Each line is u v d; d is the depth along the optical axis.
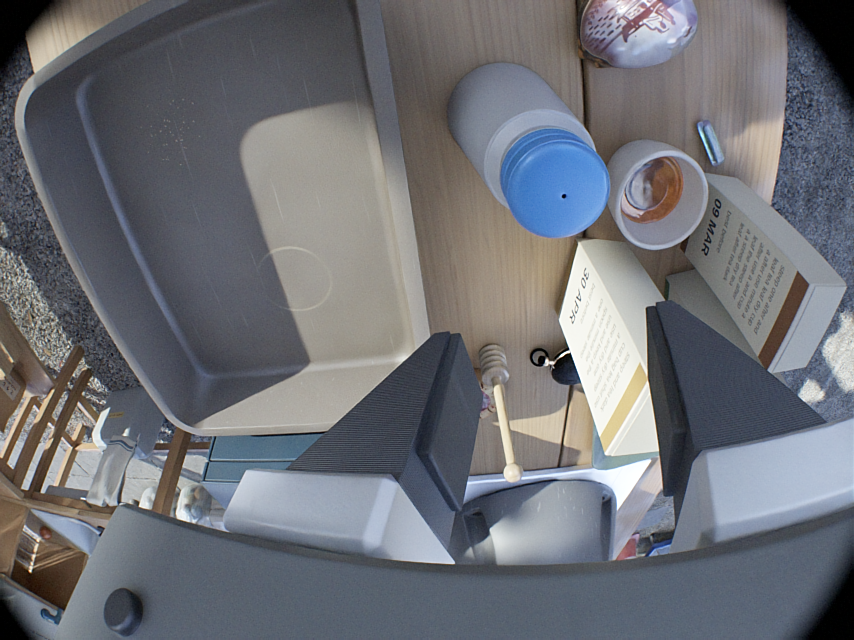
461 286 0.303
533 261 0.290
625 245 0.274
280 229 0.265
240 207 0.252
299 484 0.059
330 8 0.177
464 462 0.077
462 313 0.318
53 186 0.180
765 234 0.181
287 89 0.206
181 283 0.287
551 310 0.318
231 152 0.228
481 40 0.195
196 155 0.226
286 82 0.204
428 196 0.258
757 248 0.190
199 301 0.298
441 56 0.202
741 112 0.207
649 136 0.227
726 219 0.217
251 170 0.237
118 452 1.095
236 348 0.330
